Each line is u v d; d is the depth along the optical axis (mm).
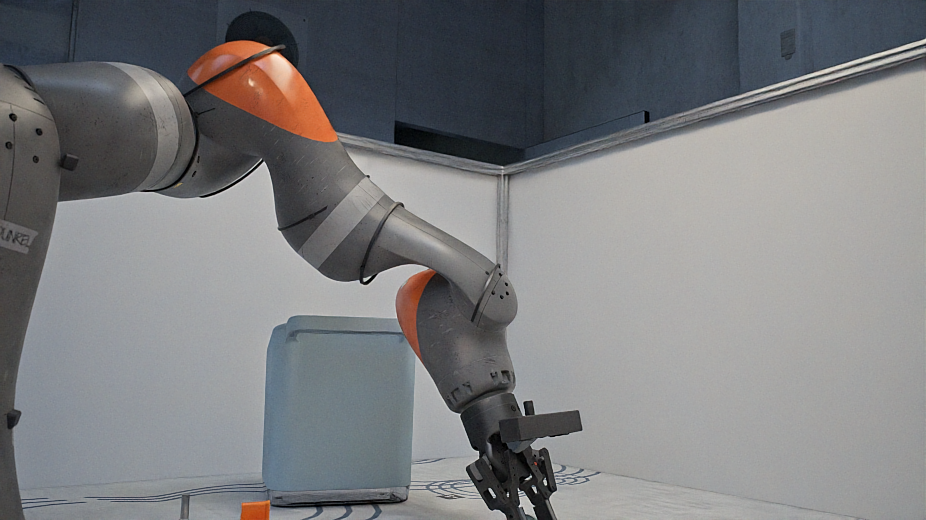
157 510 1068
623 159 1540
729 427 1289
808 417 1180
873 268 1120
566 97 4009
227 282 1429
